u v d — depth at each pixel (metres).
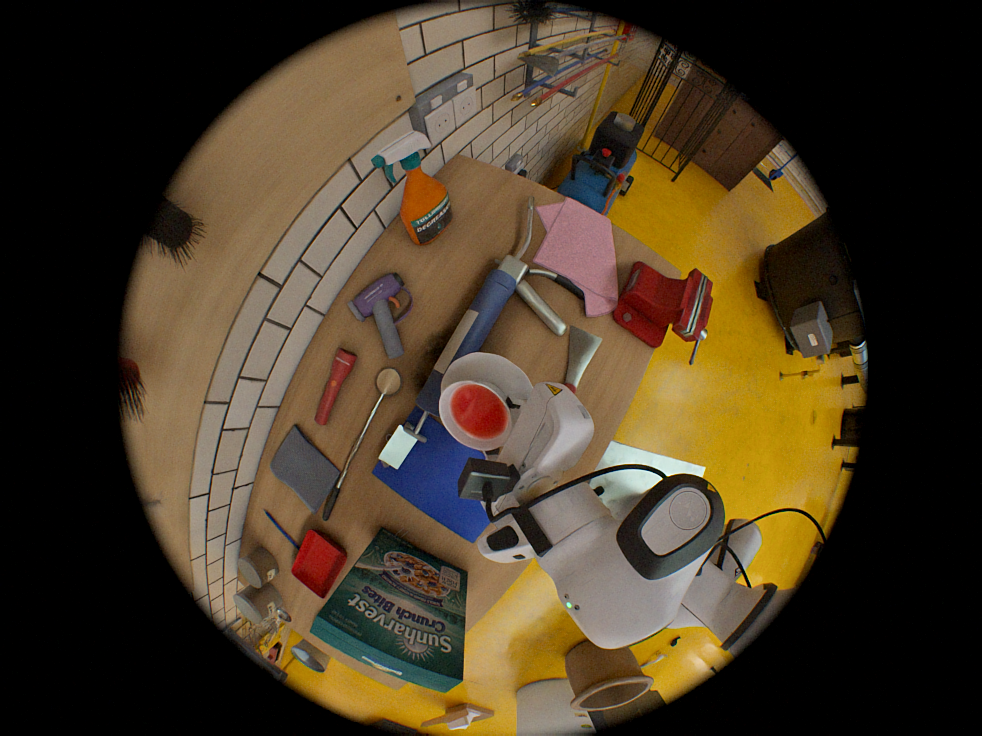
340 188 0.382
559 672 1.209
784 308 1.245
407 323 0.548
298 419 0.527
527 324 0.547
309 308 0.501
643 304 0.499
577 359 0.535
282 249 0.349
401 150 0.310
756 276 1.527
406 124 0.393
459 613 0.347
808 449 1.368
